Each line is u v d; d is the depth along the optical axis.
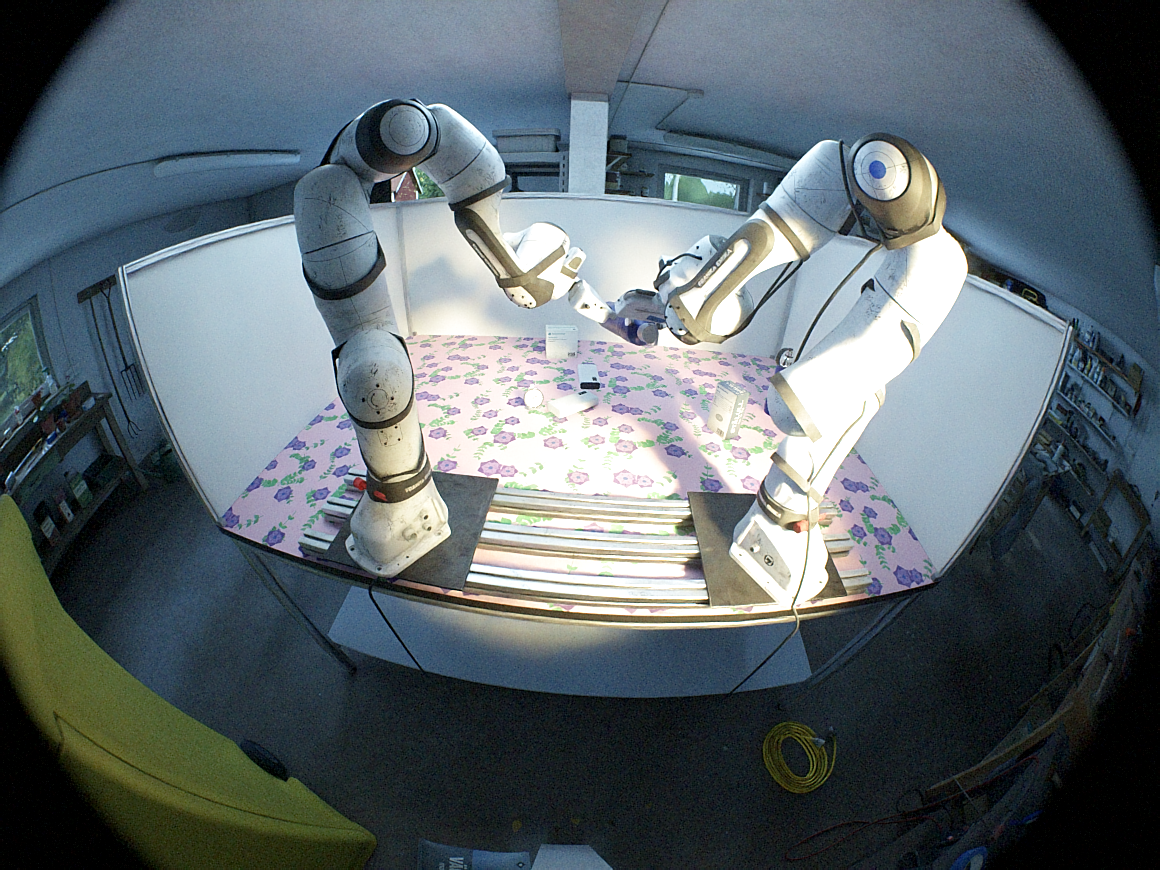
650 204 1.364
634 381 1.359
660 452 0.998
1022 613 0.917
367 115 0.312
